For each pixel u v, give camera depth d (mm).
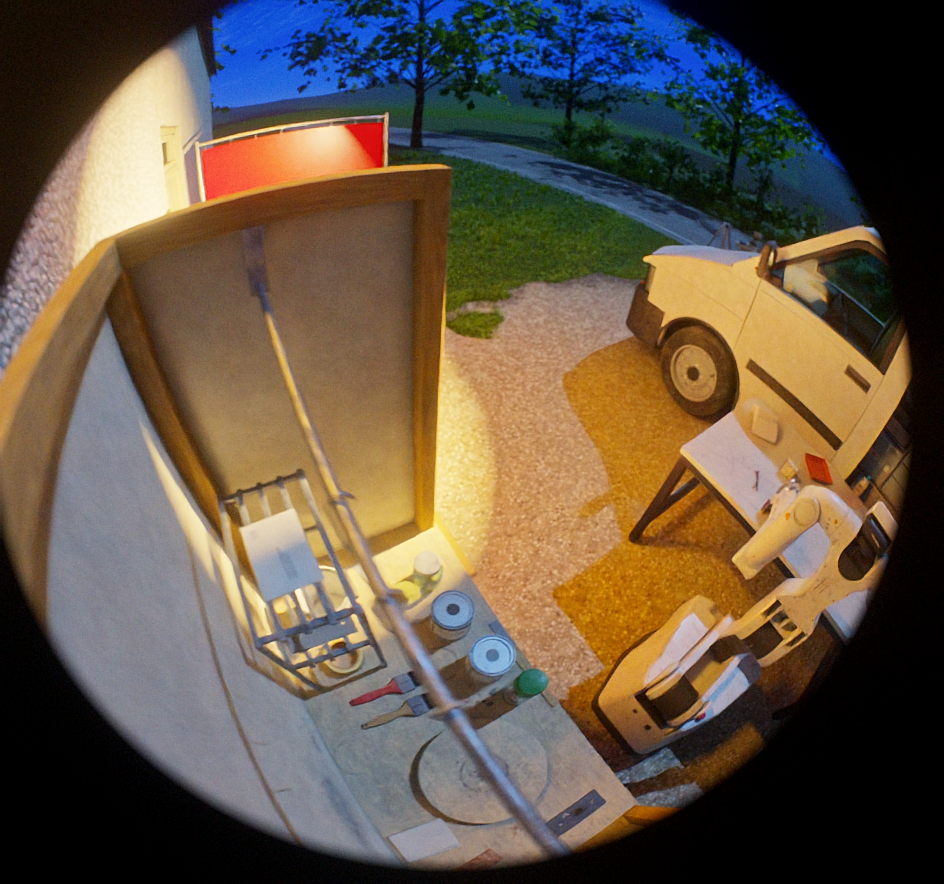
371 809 582
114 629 222
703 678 1134
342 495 278
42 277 313
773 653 776
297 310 645
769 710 1145
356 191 524
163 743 185
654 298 2798
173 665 297
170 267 481
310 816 333
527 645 1615
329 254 612
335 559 663
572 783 639
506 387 2948
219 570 672
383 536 1188
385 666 881
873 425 1364
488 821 550
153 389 536
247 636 643
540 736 751
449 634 910
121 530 324
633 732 1120
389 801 605
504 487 2293
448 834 536
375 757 697
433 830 540
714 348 2427
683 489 2018
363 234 618
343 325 709
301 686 820
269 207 476
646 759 1123
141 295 477
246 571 919
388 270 684
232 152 1934
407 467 1050
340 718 769
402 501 1135
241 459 769
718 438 1611
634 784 1034
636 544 2014
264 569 629
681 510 2177
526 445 2539
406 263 692
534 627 1682
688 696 994
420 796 622
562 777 655
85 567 221
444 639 949
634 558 1949
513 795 137
